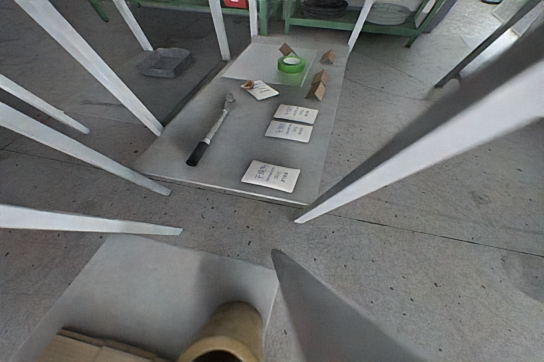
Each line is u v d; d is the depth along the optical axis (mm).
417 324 535
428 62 1390
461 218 715
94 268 350
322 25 1496
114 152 868
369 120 1020
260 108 691
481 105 91
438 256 638
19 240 646
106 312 313
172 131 618
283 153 573
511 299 572
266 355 494
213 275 346
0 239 646
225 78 800
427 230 687
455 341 516
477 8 2097
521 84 78
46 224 257
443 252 645
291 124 612
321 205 357
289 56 841
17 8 1877
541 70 72
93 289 331
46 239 649
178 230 636
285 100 721
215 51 1435
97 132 938
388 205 740
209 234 667
